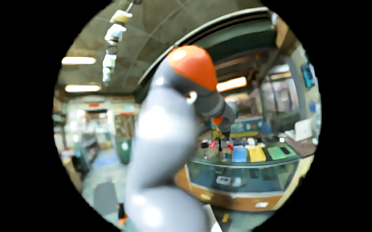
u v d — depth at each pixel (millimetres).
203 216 55
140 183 87
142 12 274
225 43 650
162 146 93
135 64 1158
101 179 708
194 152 119
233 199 389
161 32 658
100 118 3090
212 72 185
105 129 3288
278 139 436
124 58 884
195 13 415
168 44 915
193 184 703
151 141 94
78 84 602
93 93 1315
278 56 500
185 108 127
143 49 874
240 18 263
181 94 240
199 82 198
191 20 524
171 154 94
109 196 405
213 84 214
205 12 391
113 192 547
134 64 1146
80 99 913
